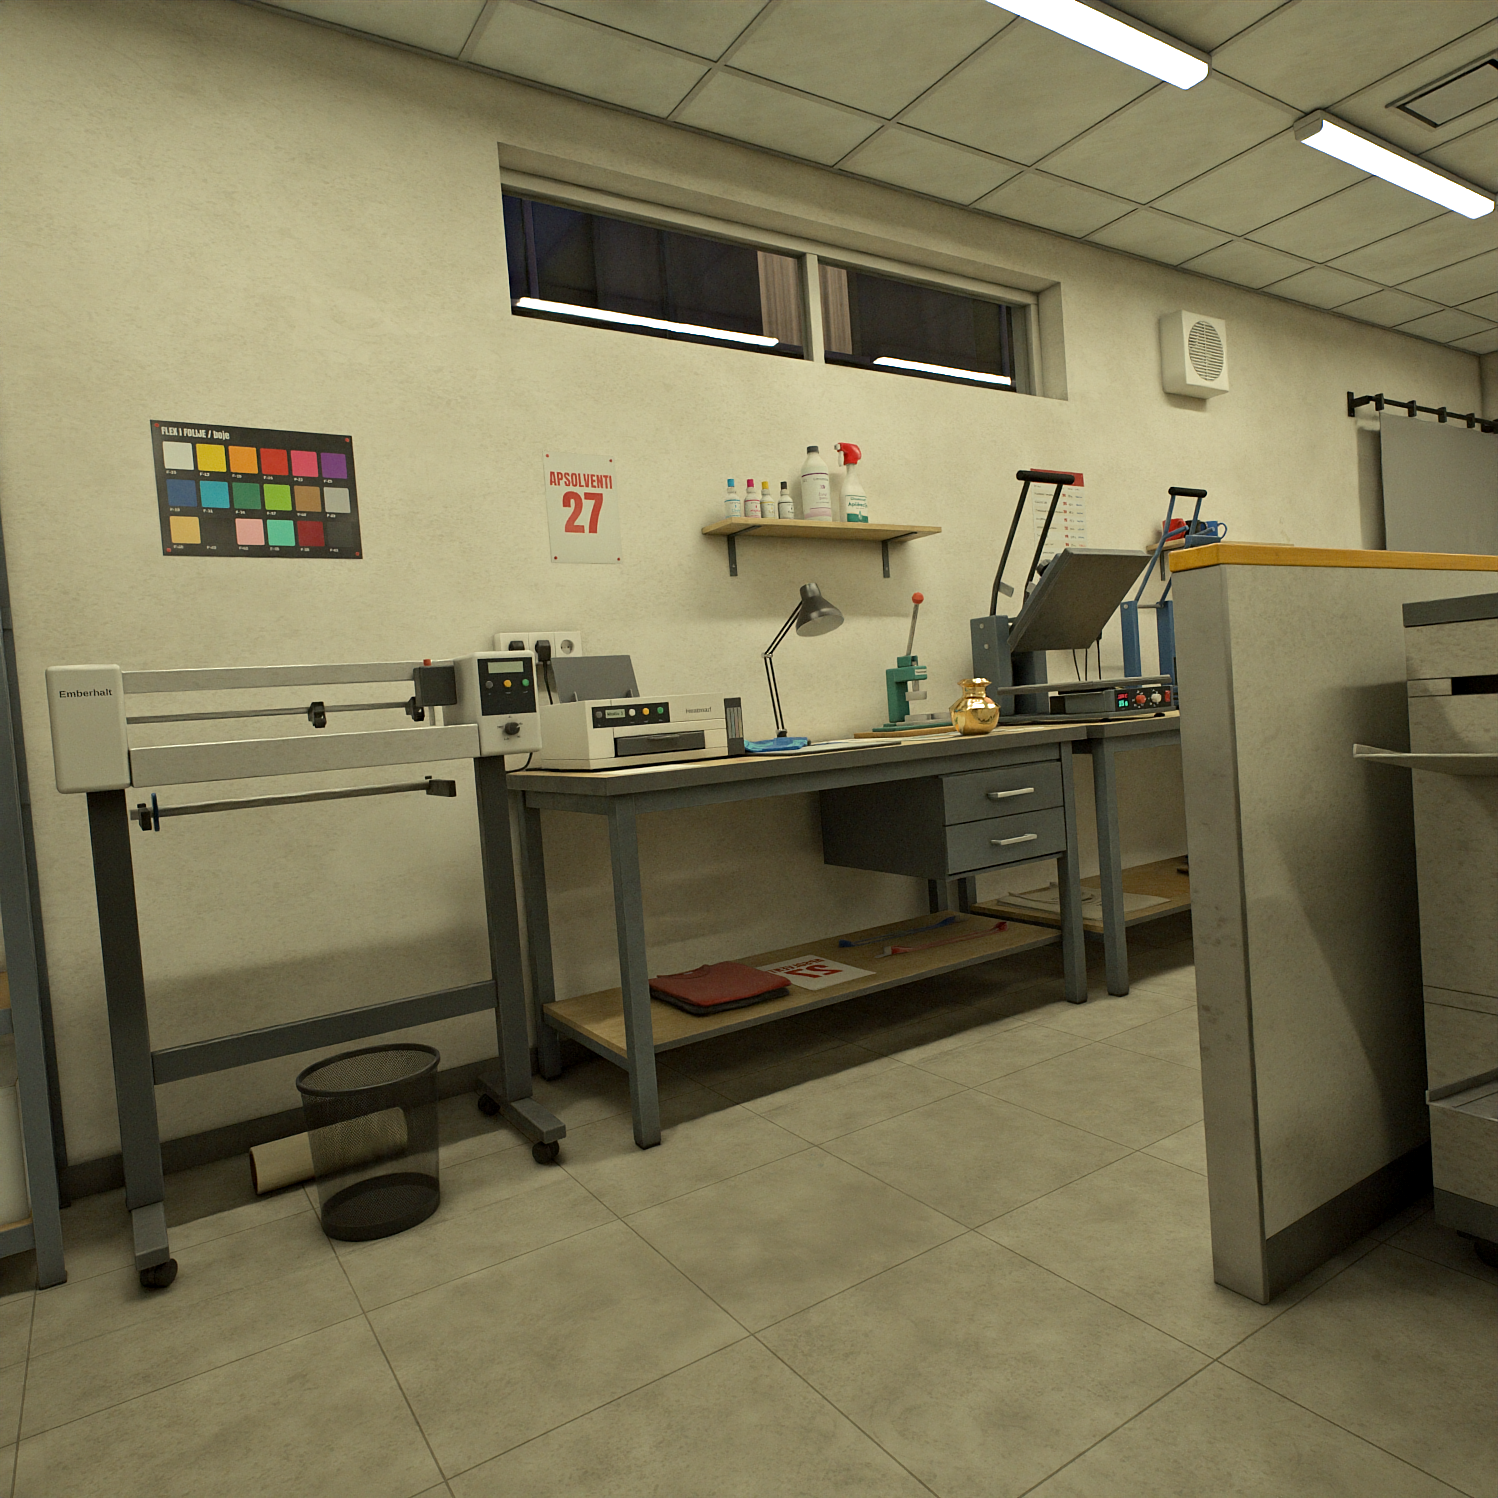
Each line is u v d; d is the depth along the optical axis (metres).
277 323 2.359
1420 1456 1.166
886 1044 2.700
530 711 2.173
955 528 3.536
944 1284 1.578
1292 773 1.526
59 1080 2.115
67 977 2.125
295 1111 2.354
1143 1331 1.428
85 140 2.158
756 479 3.084
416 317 2.533
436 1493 1.224
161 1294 1.723
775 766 2.309
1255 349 4.562
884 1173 1.964
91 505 2.157
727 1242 1.752
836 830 3.029
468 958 2.587
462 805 2.583
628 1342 1.492
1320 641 1.573
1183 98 3.000
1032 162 3.299
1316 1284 1.506
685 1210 1.877
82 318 2.152
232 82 2.313
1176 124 3.138
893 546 3.380
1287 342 4.706
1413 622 1.492
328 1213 1.958
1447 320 5.151
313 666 2.059
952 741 2.610
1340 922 1.597
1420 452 5.191
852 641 3.281
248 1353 1.536
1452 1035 1.497
